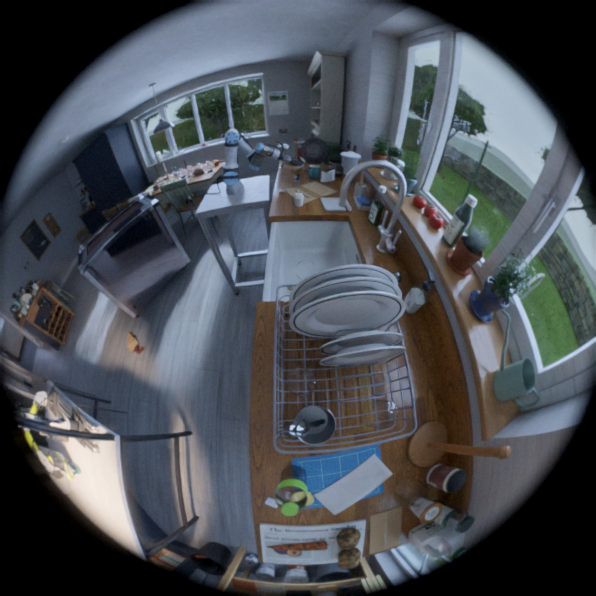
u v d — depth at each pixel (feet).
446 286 1.471
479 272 1.482
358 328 1.598
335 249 3.688
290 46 2.328
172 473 2.492
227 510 2.088
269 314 1.961
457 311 1.309
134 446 2.673
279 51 2.712
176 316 5.244
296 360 1.682
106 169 5.064
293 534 0.625
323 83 2.918
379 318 1.427
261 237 7.207
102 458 0.875
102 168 4.890
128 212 4.104
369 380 1.551
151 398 3.687
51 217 4.170
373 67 1.520
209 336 4.892
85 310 5.280
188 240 7.410
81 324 4.820
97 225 7.960
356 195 3.229
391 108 2.285
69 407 1.059
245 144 2.671
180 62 1.732
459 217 1.456
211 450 3.111
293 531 0.651
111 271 3.530
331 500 0.870
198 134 7.027
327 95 3.260
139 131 5.433
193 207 6.373
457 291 1.400
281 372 1.544
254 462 1.124
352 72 2.256
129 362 4.215
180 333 4.915
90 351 4.174
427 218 2.096
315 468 1.093
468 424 0.887
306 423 0.894
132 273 4.241
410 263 2.162
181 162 7.851
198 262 6.562
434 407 1.299
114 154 4.624
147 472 2.277
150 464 2.476
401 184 1.628
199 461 2.878
